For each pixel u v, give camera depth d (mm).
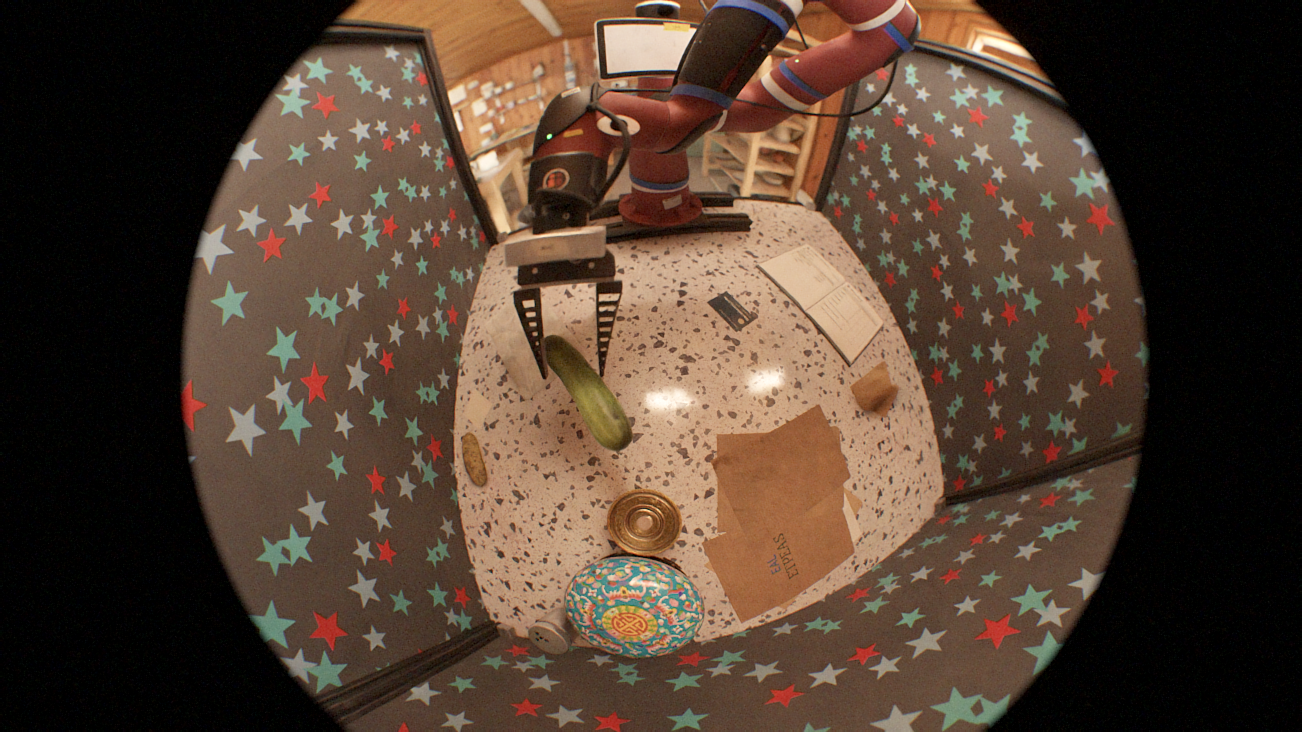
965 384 306
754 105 282
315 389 86
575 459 428
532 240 197
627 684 153
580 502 398
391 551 141
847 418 449
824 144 976
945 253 294
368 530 117
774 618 291
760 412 460
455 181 387
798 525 370
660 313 542
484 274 616
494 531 361
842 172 534
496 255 648
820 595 301
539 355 317
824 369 492
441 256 409
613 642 200
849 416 451
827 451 422
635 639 203
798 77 173
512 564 336
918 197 301
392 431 244
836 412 455
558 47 816
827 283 577
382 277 224
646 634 208
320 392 96
